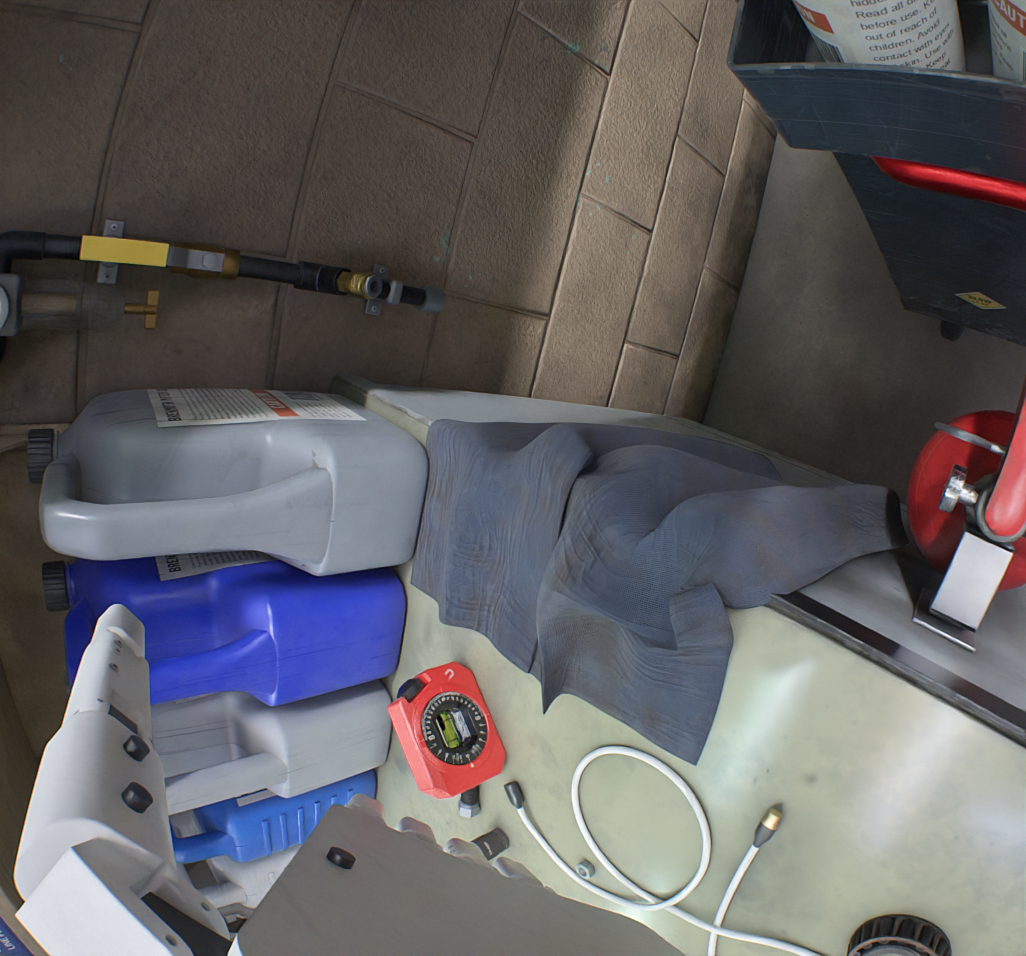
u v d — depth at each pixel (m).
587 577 0.280
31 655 0.419
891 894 0.185
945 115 0.129
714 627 0.237
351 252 0.532
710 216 0.954
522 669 0.353
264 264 0.432
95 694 0.069
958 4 0.133
